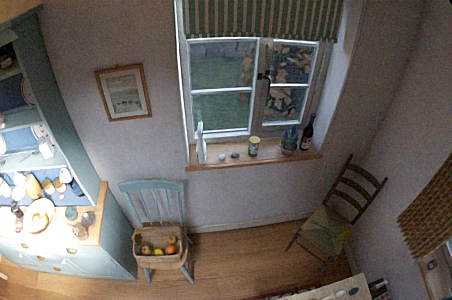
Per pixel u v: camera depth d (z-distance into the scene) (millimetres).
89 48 883
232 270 1945
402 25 918
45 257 1413
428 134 1026
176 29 989
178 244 1655
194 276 1899
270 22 1040
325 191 2019
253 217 2146
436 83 897
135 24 855
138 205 1784
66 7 713
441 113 898
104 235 1356
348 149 1633
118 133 1257
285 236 2172
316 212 1849
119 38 885
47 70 851
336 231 1629
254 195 1875
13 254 1417
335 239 1665
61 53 859
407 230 1128
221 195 1813
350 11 973
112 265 1518
